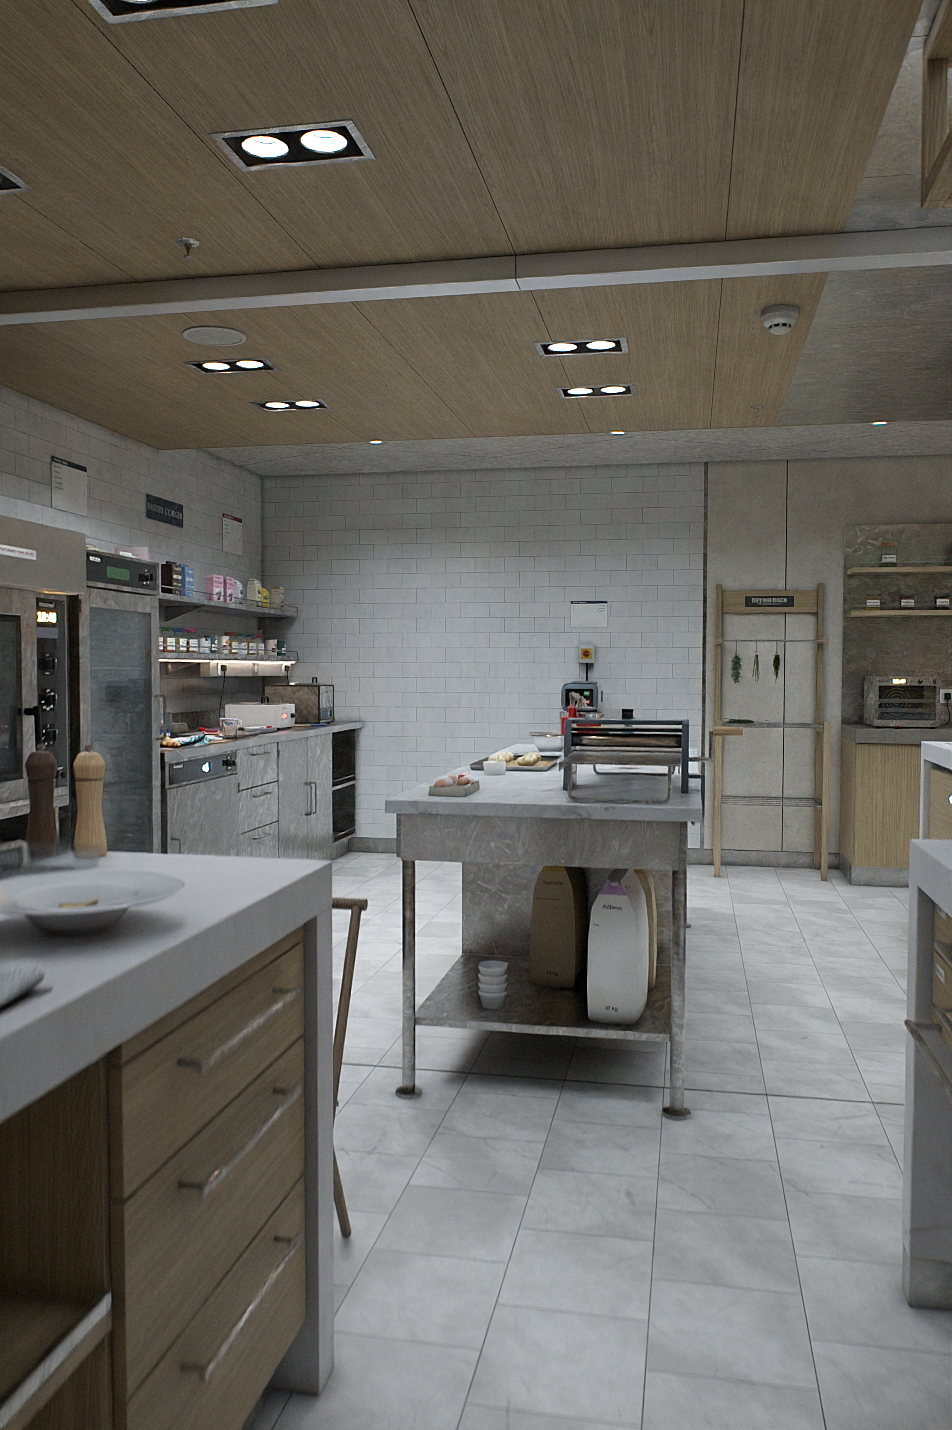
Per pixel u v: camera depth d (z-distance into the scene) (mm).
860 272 3300
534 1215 2494
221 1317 1514
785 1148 2846
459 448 6509
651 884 3509
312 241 3077
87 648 4014
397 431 5545
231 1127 1542
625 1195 2590
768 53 2125
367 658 7385
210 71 2196
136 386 4666
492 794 3268
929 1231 2116
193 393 4784
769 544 6855
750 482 6862
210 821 5054
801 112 2351
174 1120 1370
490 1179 2670
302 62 2163
